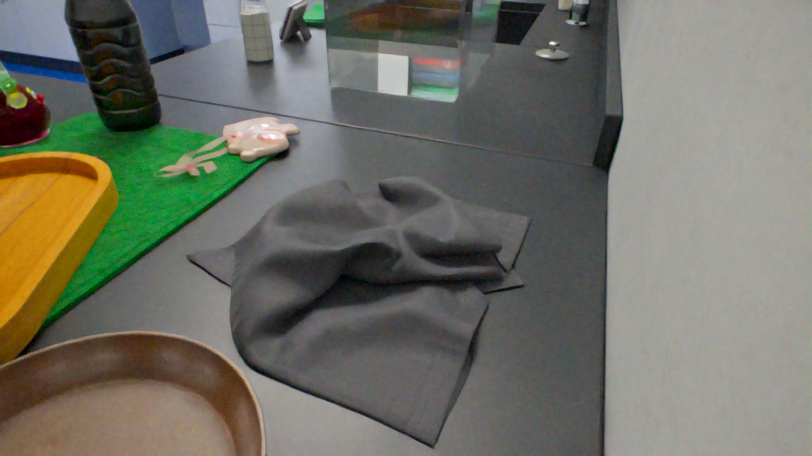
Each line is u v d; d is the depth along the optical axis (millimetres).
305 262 320
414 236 349
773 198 127
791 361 103
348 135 573
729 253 148
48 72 3500
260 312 301
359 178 485
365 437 251
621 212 370
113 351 268
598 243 399
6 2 3293
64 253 338
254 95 684
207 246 386
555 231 413
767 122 141
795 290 107
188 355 265
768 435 105
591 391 277
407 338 300
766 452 104
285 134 544
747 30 176
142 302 331
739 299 134
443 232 359
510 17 1412
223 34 2825
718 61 204
